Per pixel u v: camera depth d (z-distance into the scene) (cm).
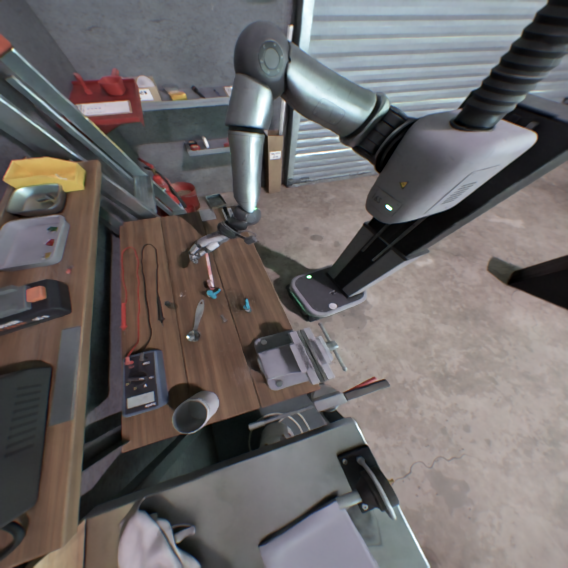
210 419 45.1
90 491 38.9
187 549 32.2
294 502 35.2
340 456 37.9
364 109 34.8
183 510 34.4
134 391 44.6
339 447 39.3
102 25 94.3
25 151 54.5
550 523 89.1
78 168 48.2
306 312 123.4
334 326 134.8
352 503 32.1
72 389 25.4
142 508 34.4
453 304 145.6
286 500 35.3
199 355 52.3
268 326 56.7
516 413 110.8
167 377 49.3
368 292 149.2
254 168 38.4
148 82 103.9
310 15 103.2
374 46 123.9
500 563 82.8
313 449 39.1
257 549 32.3
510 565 82.6
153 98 108.6
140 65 109.3
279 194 208.8
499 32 134.5
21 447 20.7
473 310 143.4
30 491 20.0
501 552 84.3
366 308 142.3
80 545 31.5
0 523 17.4
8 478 18.9
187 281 64.0
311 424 94.2
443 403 112.5
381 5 108.9
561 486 95.5
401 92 154.6
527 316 141.9
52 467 21.9
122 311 56.9
